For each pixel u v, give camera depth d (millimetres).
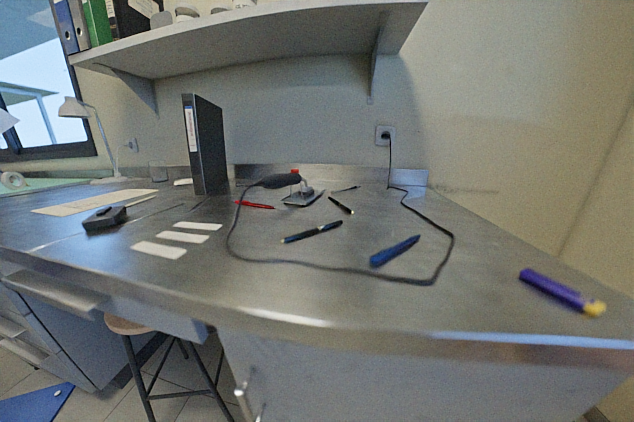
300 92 725
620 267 537
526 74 558
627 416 474
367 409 238
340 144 771
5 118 768
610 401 517
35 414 558
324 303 183
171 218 390
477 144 670
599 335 126
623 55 479
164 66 666
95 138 975
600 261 593
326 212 438
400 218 403
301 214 424
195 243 290
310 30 497
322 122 753
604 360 125
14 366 701
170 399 670
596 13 459
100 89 860
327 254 271
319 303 183
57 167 1125
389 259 256
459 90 621
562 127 587
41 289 255
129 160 981
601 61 497
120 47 505
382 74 653
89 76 844
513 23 516
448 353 149
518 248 269
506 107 606
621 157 545
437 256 257
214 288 197
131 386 695
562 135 595
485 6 516
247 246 288
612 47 478
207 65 701
